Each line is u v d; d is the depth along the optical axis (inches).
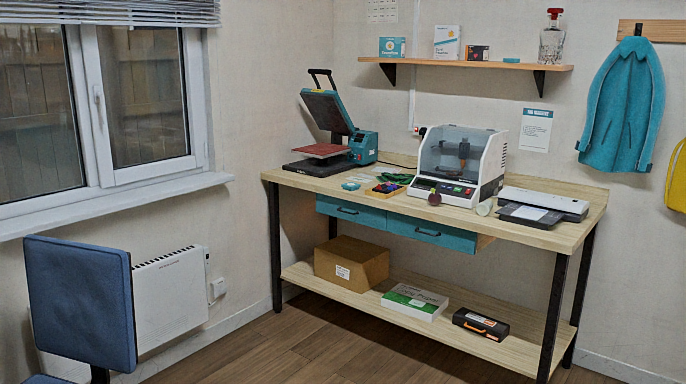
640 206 86.80
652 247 87.10
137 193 84.58
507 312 101.11
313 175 104.51
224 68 95.70
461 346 89.50
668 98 80.37
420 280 114.54
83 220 79.12
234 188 103.83
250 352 103.40
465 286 112.98
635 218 87.76
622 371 94.77
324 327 113.08
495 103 98.76
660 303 88.34
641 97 80.53
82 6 70.03
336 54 119.99
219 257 104.19
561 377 96.49
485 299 106.26
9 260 71.17
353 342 107.53
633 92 81.21
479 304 104.18
